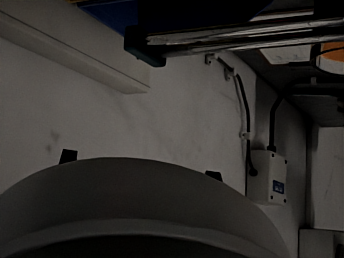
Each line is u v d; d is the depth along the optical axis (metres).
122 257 0.073
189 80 0.810
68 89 0.559
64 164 0.128
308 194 1.379
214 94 0.890
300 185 1.343
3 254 0.080
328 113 1.327
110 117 0.625
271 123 1.050
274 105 1.054
